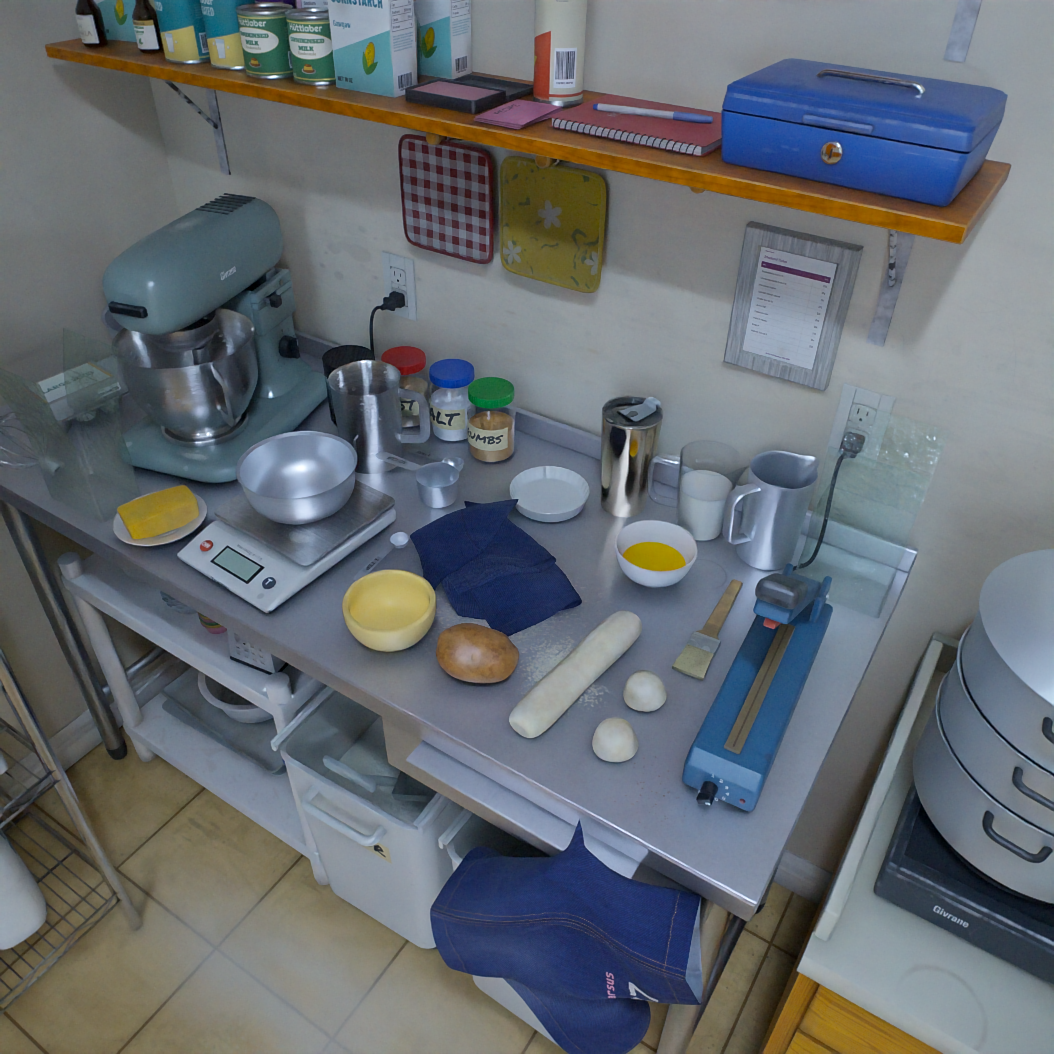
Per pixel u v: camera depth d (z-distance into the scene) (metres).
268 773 1.906
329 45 1.169
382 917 1.658
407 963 1.723
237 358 1.366
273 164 1.591
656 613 1.210
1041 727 0.828
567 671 1.077
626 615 1.156
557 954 0.991
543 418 1.521
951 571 1.279
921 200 0.858
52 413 1.481
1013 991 0.967
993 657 0.870
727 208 1.180
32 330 1.630
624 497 1.347
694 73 1.111
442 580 1.240
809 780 1.003
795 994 1.124
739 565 1.291
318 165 1.534
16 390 1.645
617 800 0.979
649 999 0.962
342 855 1.576
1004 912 0.953
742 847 0.936
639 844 0.945
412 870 1.446
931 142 0.822
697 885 0.925
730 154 0.938
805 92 0.870
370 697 1.101
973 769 0.920
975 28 0.929
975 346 1.099
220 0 1.206
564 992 1.001
